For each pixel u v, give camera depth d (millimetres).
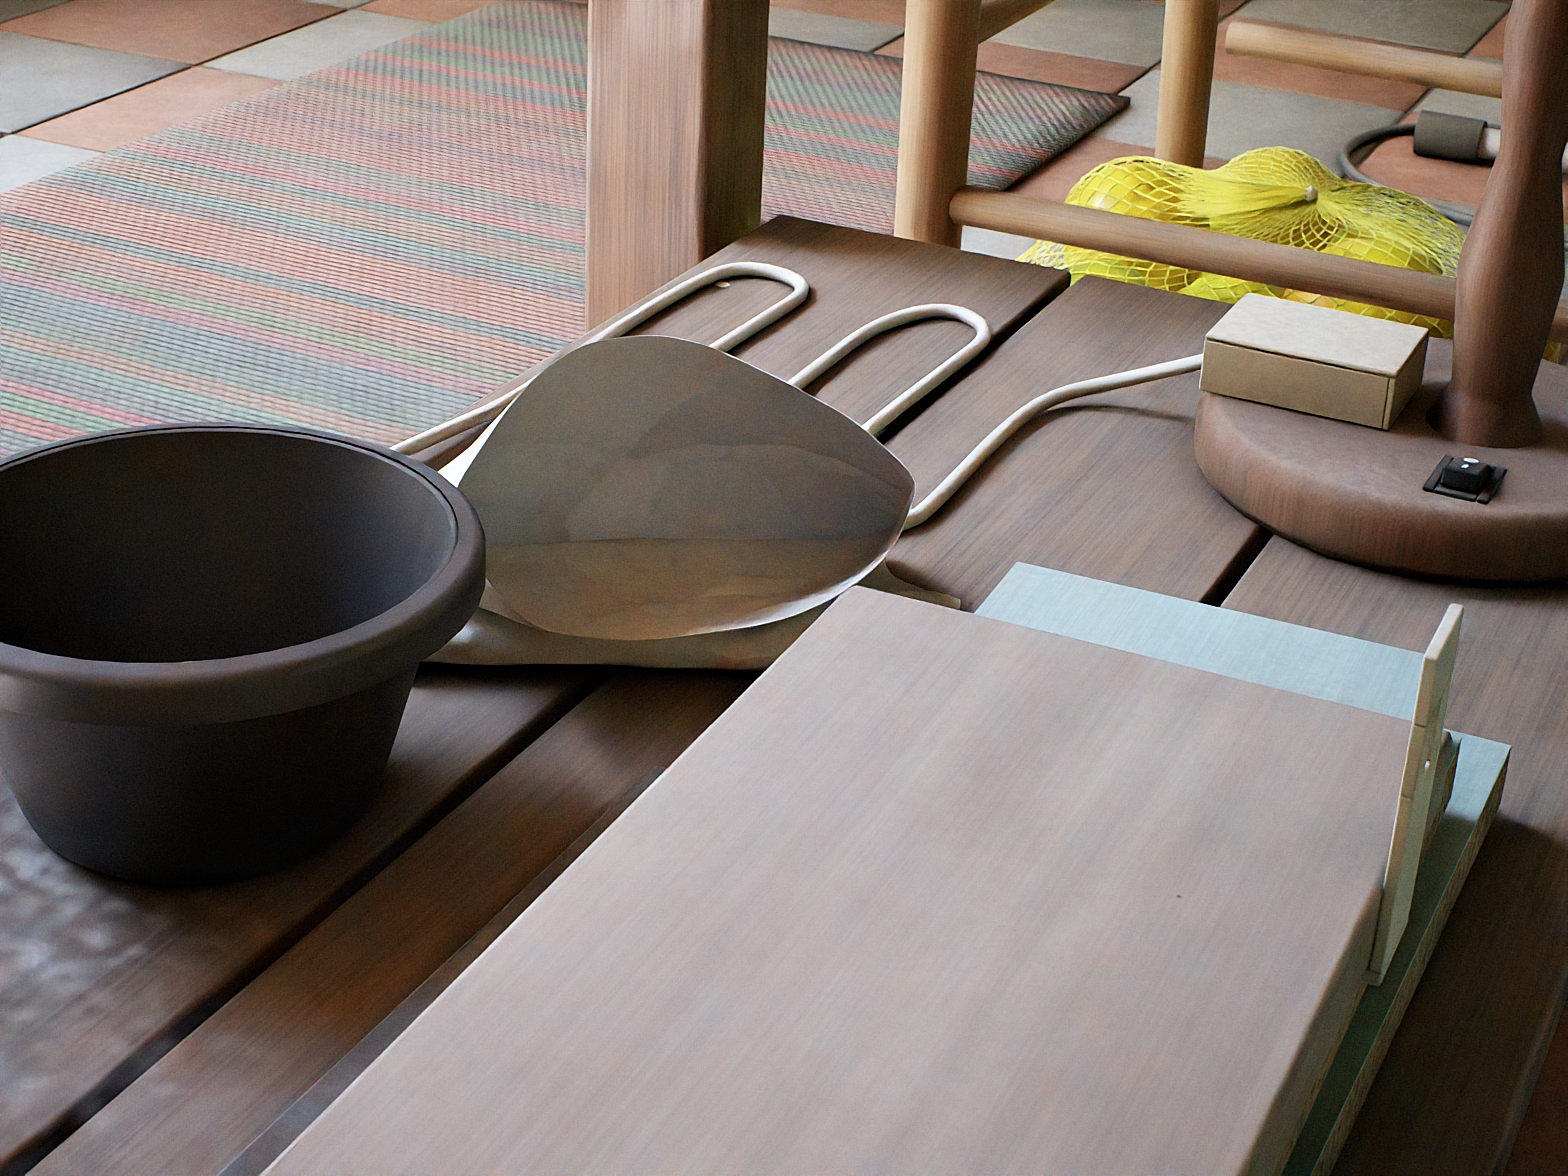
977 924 426
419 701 640
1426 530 717
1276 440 756
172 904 556
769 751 473
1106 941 423
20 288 1425
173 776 533
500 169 1651
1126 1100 386
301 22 1983
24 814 570
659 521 709
